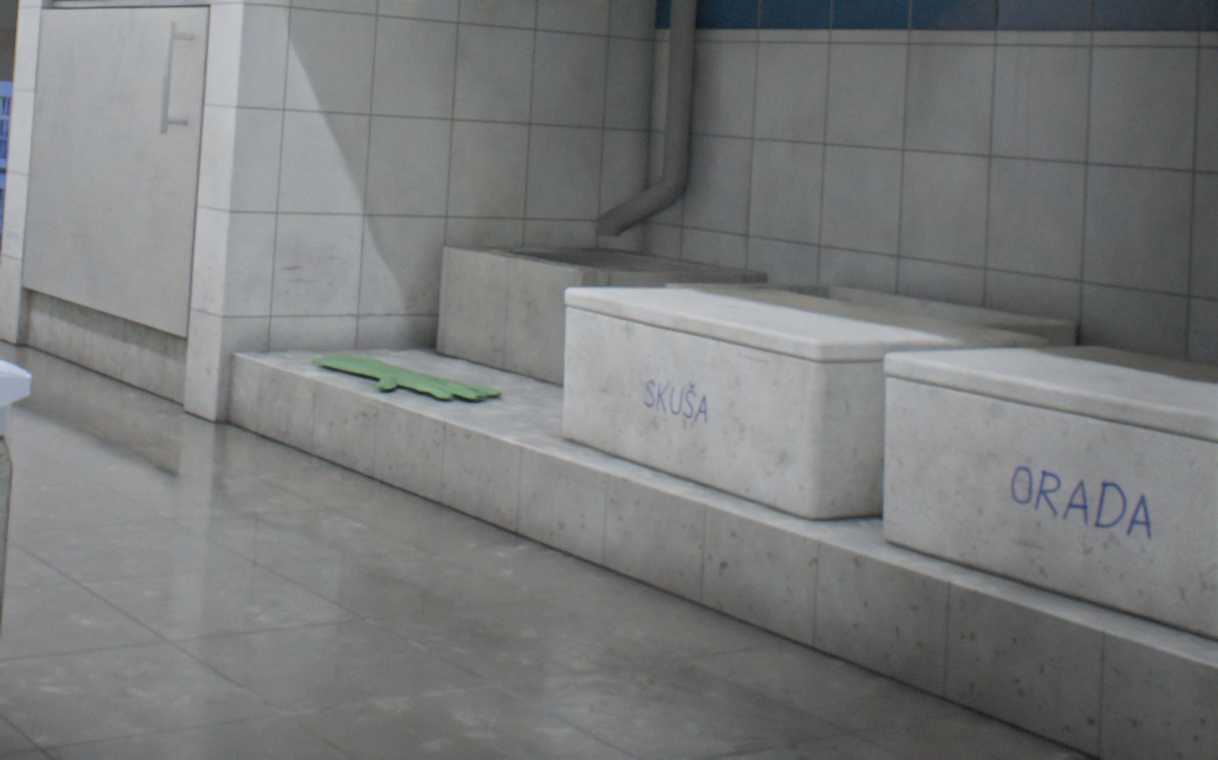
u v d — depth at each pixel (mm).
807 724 1491
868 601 1656
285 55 2728
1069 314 2389
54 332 3212
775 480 1822
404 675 1550
